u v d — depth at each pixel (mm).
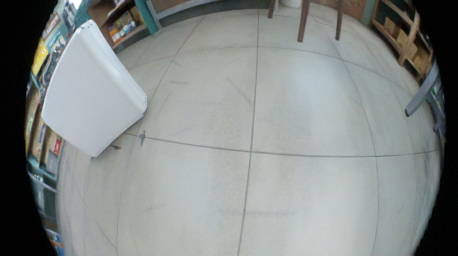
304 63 401
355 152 247
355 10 616
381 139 236
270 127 316
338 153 257
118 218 249
